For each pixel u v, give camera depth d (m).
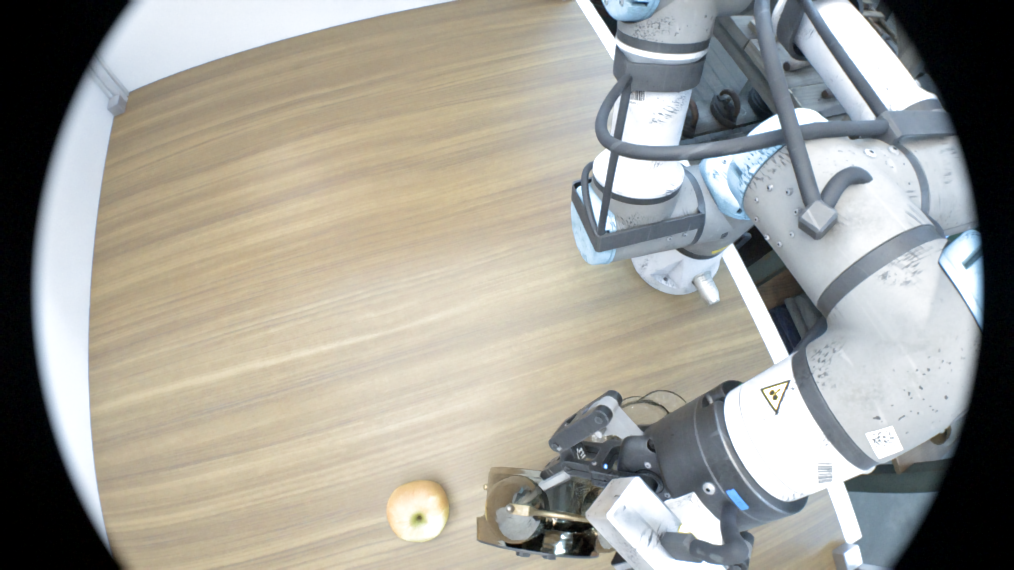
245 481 0.488
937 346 0.125
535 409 0.531
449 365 0.547
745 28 0.992
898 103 0.201
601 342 0.564
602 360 0.555
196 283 0.578
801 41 0.259
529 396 0.536
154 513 0.466
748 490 0.179
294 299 0.574
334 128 0.680
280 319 0.563
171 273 0.582
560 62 0.744
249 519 0.473
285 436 0.510
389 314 0.570
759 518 0.185
